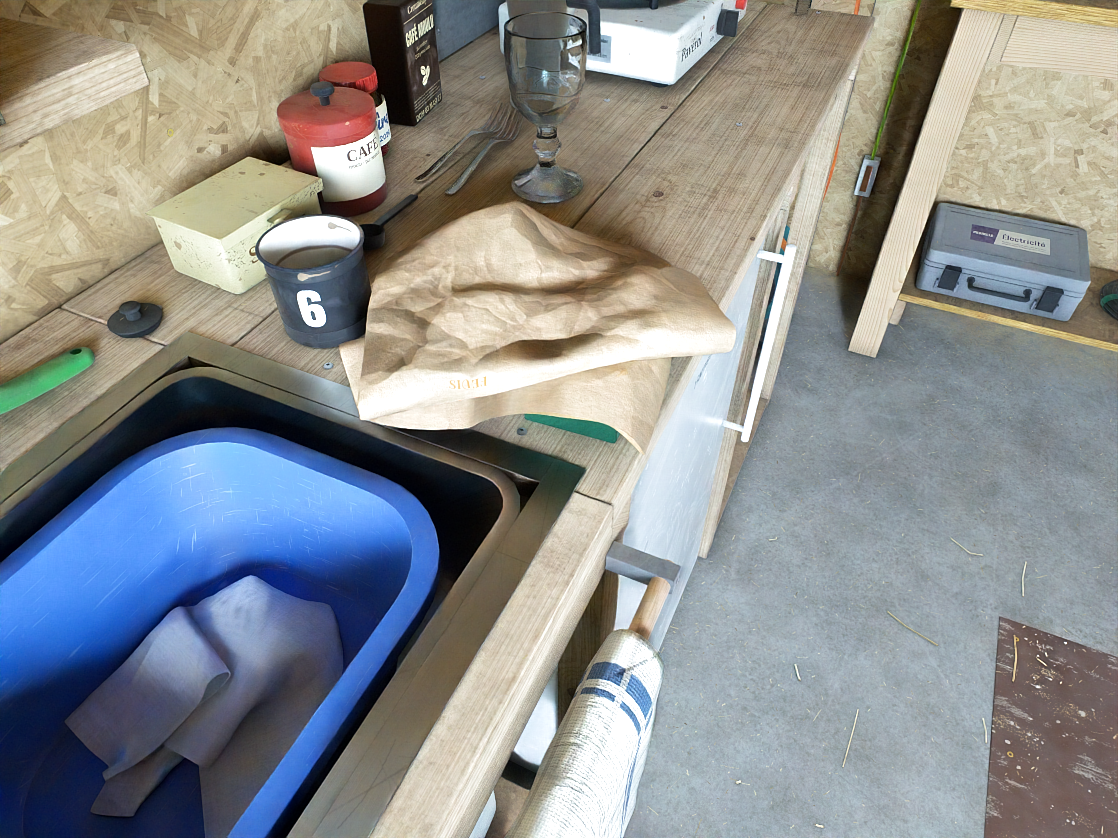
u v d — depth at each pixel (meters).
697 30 1.036
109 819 0.512
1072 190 1.852
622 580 0.774
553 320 0.541
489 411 0.538
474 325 0.536
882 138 1.962
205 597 0.633
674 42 0.986
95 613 0.563
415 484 0.593
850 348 1.987
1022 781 1.224
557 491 0.537
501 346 0.519
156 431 0.621
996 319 1.775
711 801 1.206
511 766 1.245
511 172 0.877
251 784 0.520
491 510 0.568
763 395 1.818
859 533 1.576
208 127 0.796
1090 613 1.442
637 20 1.015
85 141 0.681
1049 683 1.341
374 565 0.597
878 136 1.937
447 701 0.428
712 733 1.283
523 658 0.448
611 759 0.476
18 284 0.665
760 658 1.379
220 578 0.646
